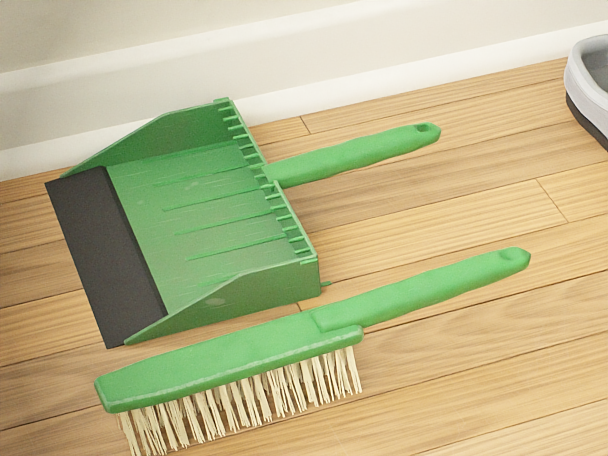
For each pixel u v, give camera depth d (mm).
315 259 952
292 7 1080
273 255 1014
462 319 976
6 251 1018
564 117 1134
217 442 898
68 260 1012
